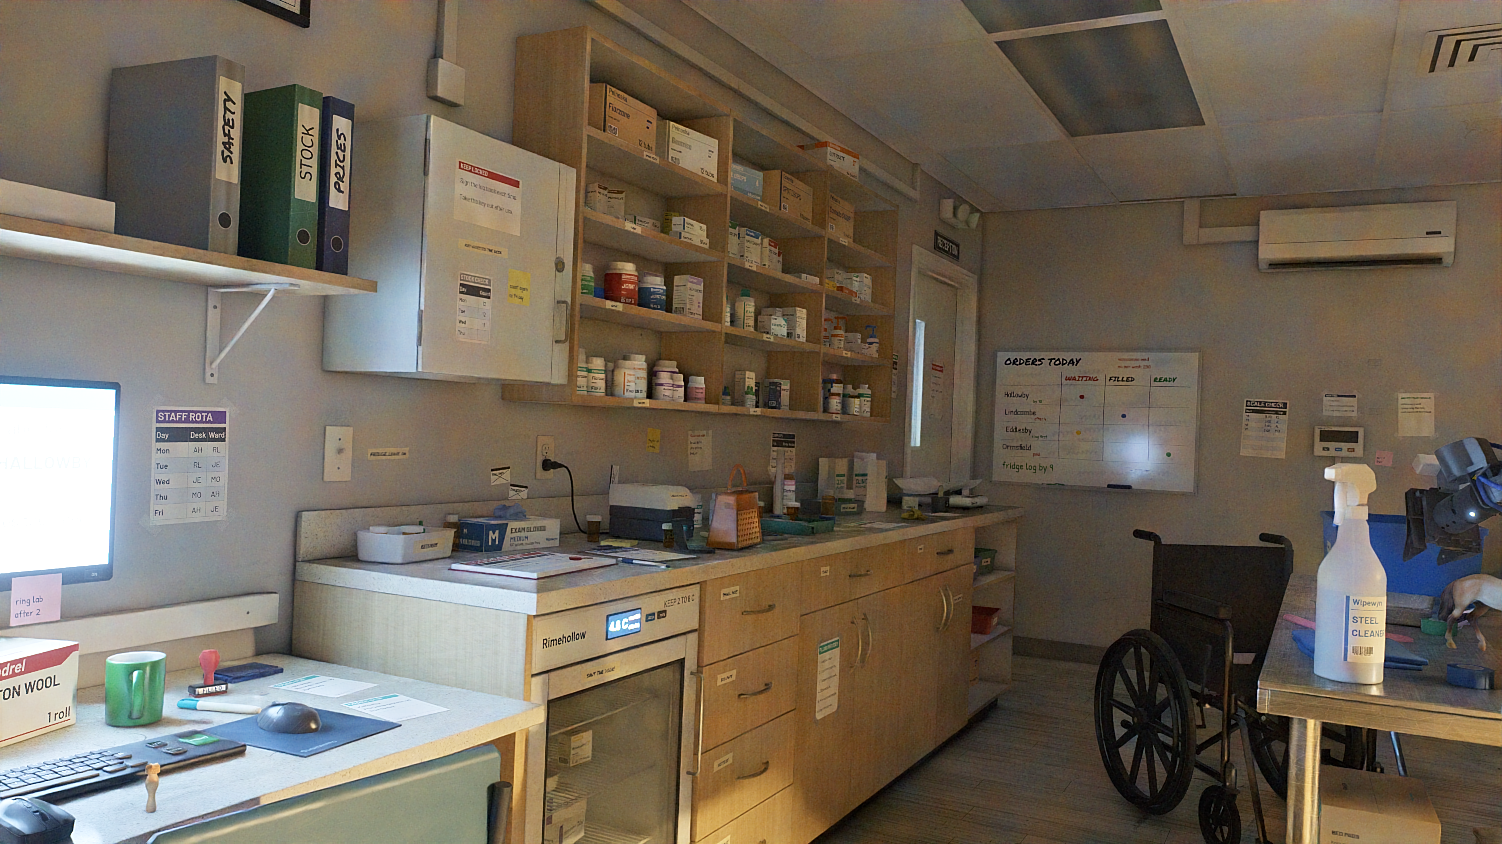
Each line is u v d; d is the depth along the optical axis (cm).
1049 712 488.6
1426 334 531.1
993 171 543.8
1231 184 552.8
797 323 377.6
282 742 154.8
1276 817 360.8
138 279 187.9
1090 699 516.6
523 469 279.6
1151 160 510.0
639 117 285.8
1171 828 346.4
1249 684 335.8
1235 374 570.6
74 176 177.8
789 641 282.3
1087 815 355.4
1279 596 373.0
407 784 114.4
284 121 185.7
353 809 109.2
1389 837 228.2
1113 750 381.3
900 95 425.6
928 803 360.8
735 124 333.6
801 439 426.6
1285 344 559.9
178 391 195.2
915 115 451.3
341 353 219.8
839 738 314.0
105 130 182.1
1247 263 569.2
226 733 158.0
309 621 215.2
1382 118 428.5
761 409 348.4
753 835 267.9
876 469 426.7
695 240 316.9
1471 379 522.0
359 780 111.2
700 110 320.3
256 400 209.4
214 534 202.4
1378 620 149.1
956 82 407.3
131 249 159.1
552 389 263.6
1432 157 483.2
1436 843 224.6
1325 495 549.8
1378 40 350.4
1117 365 597.0
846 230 409.4
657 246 302.3
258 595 208.1
